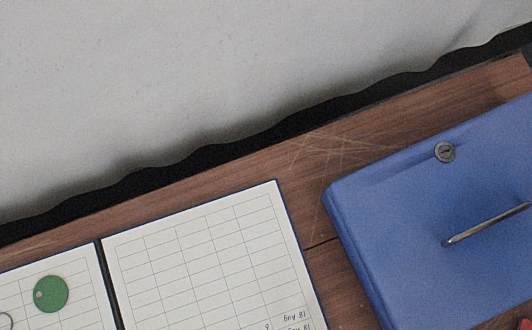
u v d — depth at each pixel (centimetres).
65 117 78.8
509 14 109.7
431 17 97.9
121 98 80.2
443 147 87.7
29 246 92.9
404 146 97.0
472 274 83.3
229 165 96.1
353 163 96.2
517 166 87.2
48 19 58.4
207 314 89.4
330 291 91.3
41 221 160.9
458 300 82.5
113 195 162.7
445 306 82.3
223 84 87.9
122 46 66.7
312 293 90.2
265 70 89.4
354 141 97.2
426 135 97.4
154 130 94.8
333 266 92.2
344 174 95.8
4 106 68.1
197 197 94.8
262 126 114.0
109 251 91.7
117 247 91.8
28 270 91.0
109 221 93.9
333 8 80.1
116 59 68.9
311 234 93.4
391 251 84.1
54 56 65.2
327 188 89.7
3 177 90.4
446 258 83.9
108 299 90.0
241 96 94.4
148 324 89.0
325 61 97.3
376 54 101.7
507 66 100.4
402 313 82.0
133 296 90.0
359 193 86.2
